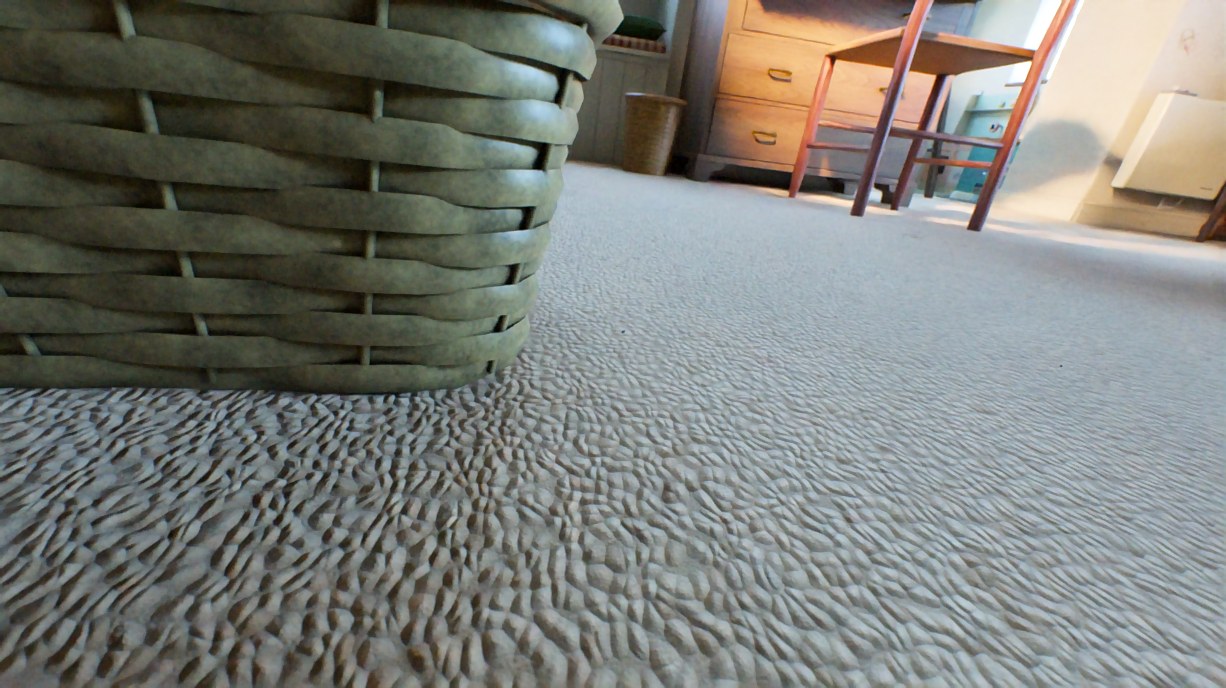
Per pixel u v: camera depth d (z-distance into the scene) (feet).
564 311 1.071
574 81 0.606
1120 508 0.636
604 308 1.122
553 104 0.564
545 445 0.612
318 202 0.522
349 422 0.606
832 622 0.425
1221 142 7.437
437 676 0.345
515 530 0.478
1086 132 7.986
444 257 0.588
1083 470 0.714
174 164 0.477
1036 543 0.553
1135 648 0.437
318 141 0.490
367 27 0.445
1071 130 8.219
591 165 6.048
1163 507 0.650
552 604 0.408
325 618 0.373
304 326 0.598
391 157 0.508
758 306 1.289
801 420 0.750
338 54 0.447
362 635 0.365
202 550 0.414
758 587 0.450
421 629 0.375
